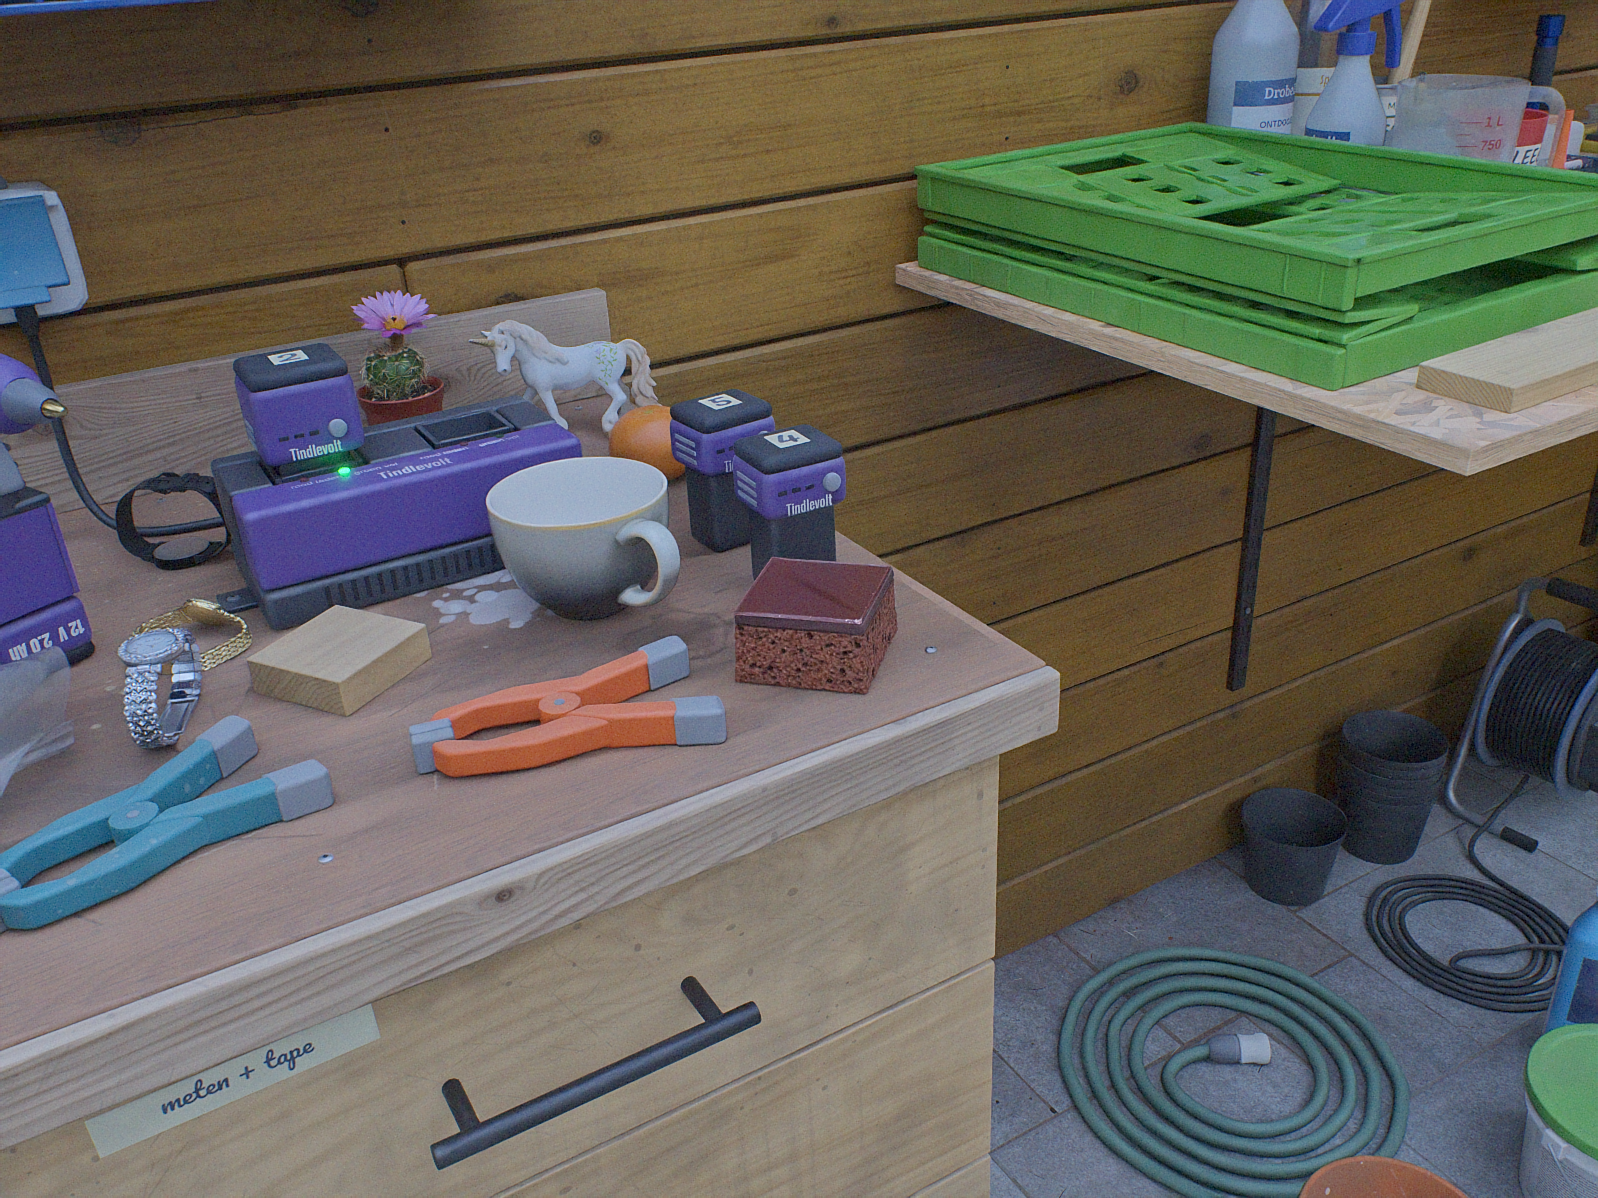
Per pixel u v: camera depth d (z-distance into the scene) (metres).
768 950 0.738
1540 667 1.949
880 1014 0.809
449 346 1.110
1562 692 1.917
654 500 0.781
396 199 1.067
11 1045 0.527
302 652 0.751
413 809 0.651
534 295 1.153
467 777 0.674
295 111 1.007
